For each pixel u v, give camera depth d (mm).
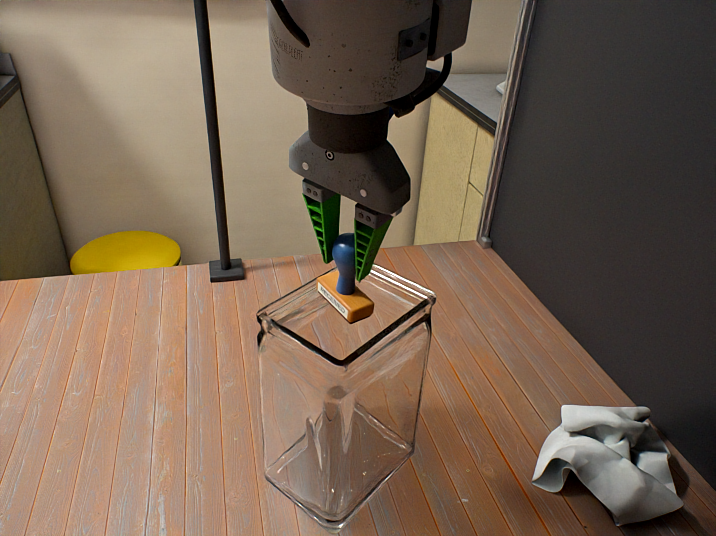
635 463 673
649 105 710
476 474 672
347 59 303
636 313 765
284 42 313
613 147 778
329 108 343
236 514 613
